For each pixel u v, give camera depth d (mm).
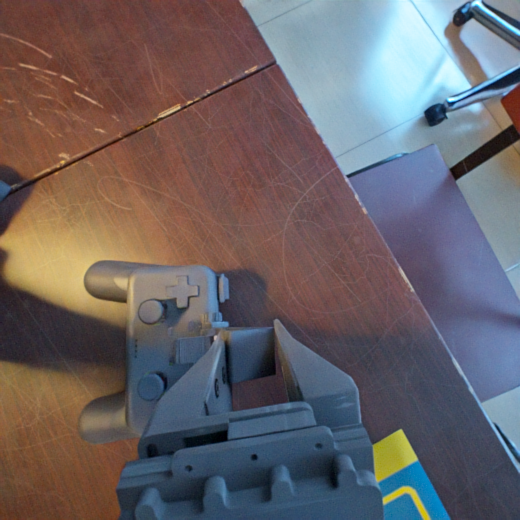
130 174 319
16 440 282
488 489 263
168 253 304
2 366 293
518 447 945
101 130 328
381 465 268
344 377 123
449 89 1135
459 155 1095
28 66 343
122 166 320
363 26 1187
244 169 315
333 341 286
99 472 276
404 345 284
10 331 298
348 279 295
